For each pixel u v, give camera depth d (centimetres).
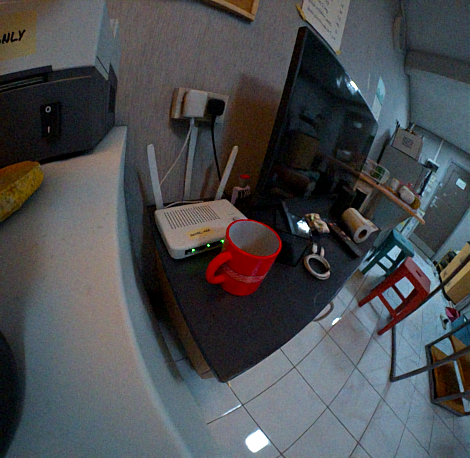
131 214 41.6
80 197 5.2
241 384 47.6
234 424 32.5
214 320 21.2
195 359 34.9
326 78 23.5
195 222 32.5
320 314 80.7
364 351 58.6
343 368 52.1
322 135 34.7
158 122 31.2
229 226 23.6
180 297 23.0
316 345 64.5
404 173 107.1
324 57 19.6
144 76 22.6
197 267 28.2
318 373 51.6
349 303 88.6
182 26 17.6
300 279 30.2
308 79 22.4
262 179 34.9
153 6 11.8
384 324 73.0
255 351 18.2
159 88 26.1
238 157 48.8
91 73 5.6
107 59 7.8
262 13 19.5
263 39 25.7
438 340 40.8
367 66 43.5
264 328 21.3
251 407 39.1
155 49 19.4
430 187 169.4
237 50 26.4
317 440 23.7
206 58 25.5
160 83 25.4
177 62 23.6
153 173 29.2
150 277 60.8
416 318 73.8
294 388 46.2
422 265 154.3
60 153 7.5
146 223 46.1
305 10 19.5
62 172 6.6
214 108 30.1
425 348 48.2
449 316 66.1
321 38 28.5
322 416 32.9
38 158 6.4
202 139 39.6
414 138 86.6
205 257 30.5
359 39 30.5
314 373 51.8
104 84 9.4
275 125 28.5
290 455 20.0
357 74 45.2
